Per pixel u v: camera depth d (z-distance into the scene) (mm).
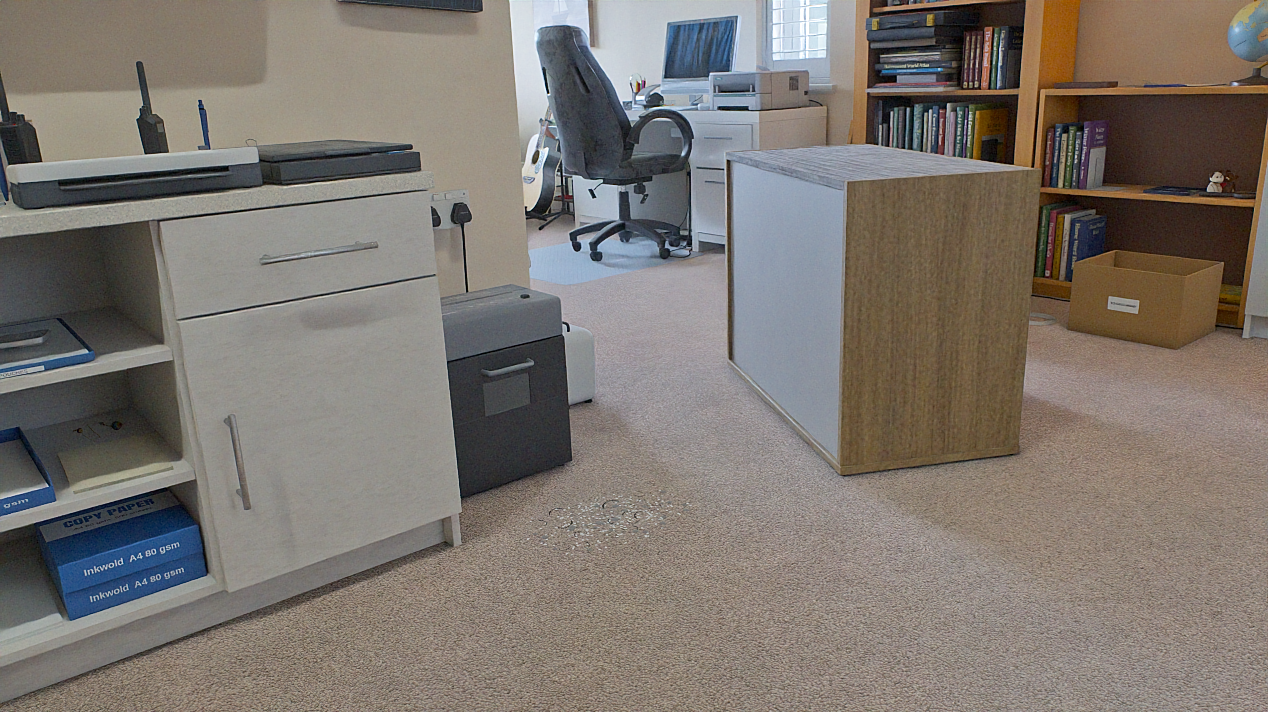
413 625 1655
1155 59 3531
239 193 1504
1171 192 3346
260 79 1960
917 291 2087
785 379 2524
